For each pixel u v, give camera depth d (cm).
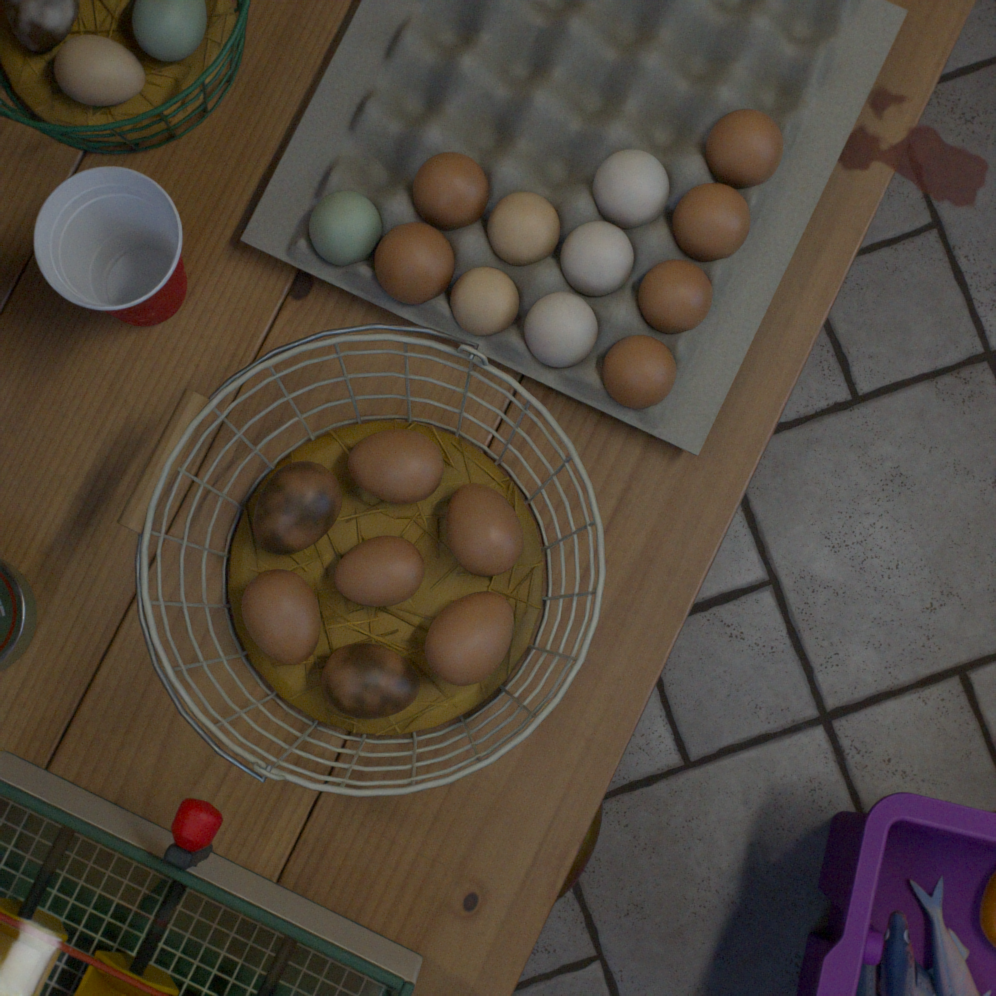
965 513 189.2
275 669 100.0
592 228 99.3
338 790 88.9
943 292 192.4
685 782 185.5
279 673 99.9
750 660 187.1
